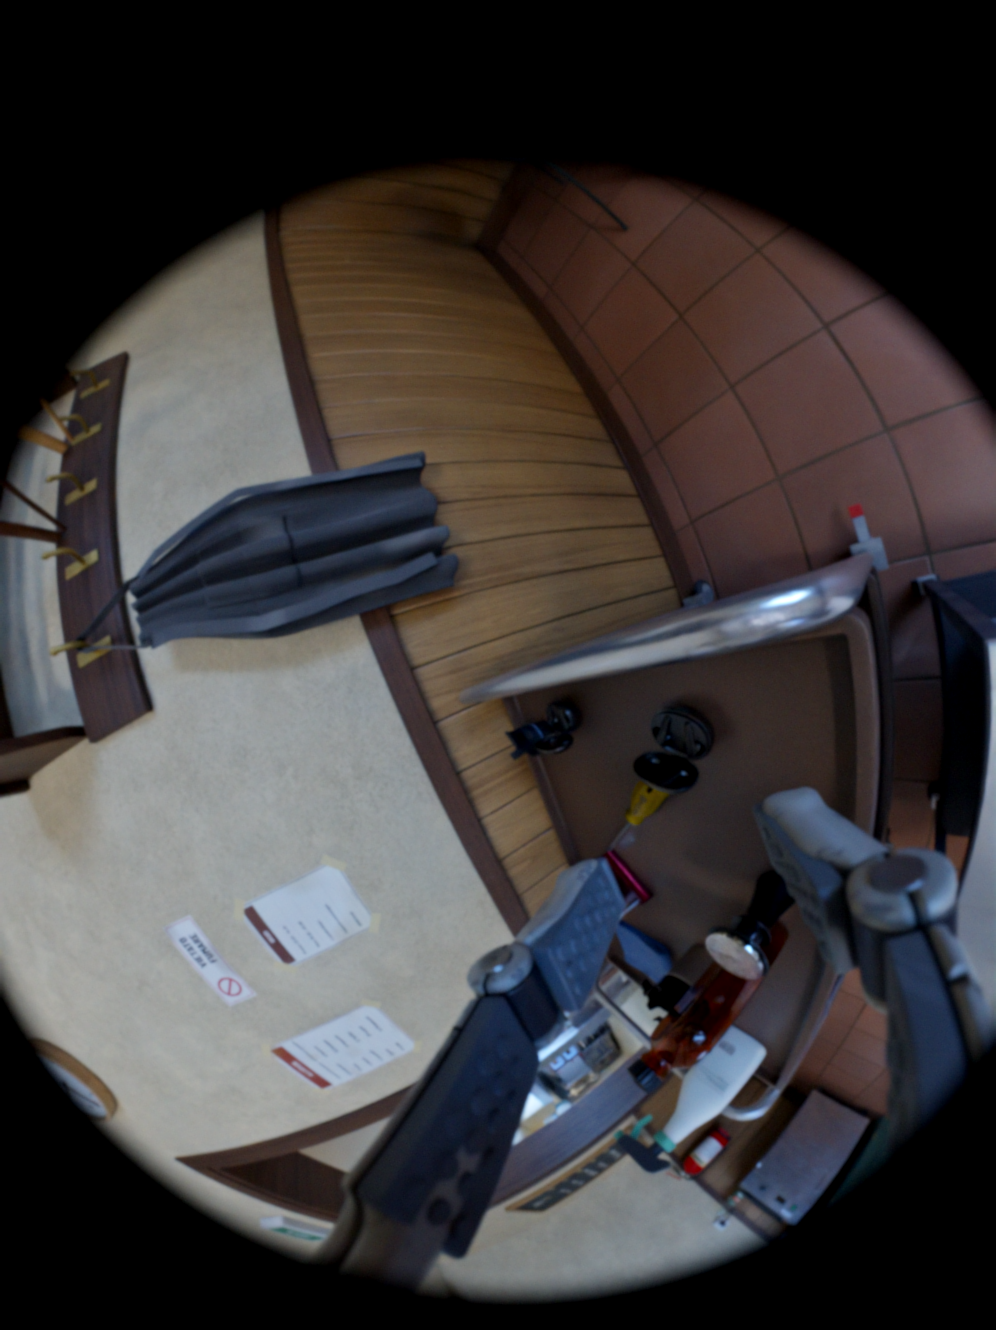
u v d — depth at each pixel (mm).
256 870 413
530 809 644
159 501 306
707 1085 272
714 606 112
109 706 285
